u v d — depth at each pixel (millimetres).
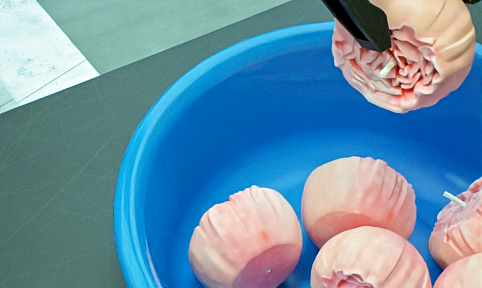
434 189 817
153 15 2046
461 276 672
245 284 701
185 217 765
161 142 702
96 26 2018
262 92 780
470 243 699
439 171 820
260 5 2078
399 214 716
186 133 735
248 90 771
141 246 633
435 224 762
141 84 892
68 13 2040
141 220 651
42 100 875
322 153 831
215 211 692
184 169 747
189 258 711
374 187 710
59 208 797
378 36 571
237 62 751
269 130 808
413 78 599
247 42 759
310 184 735
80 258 766
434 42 575
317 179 731
